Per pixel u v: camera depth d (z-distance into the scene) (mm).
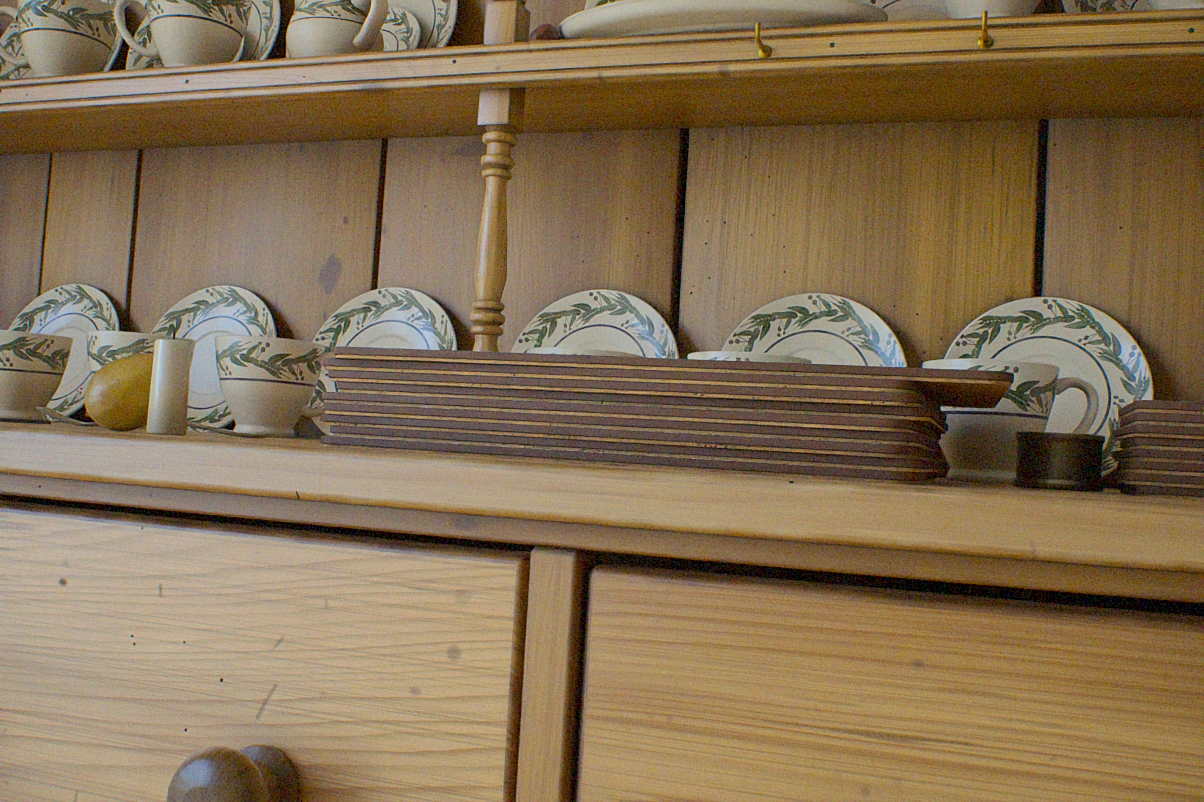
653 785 501
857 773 474
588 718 512
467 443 576
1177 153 842
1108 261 854
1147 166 849
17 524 623
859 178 917
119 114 1018
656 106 907
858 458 513
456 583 536
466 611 534
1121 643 444
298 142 1088
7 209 1200
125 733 592
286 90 893
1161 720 438
